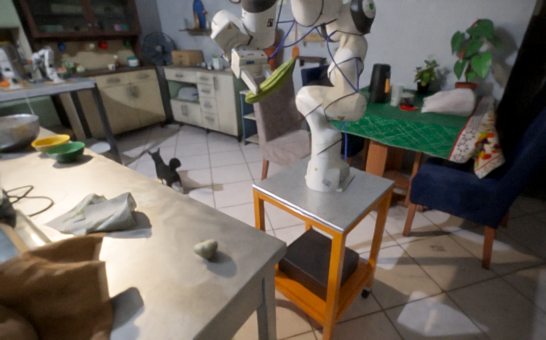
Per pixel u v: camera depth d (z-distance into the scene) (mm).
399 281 1537
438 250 1741
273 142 2228
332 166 1026
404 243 1806
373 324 1316
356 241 1830
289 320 1341
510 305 1395
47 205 751
